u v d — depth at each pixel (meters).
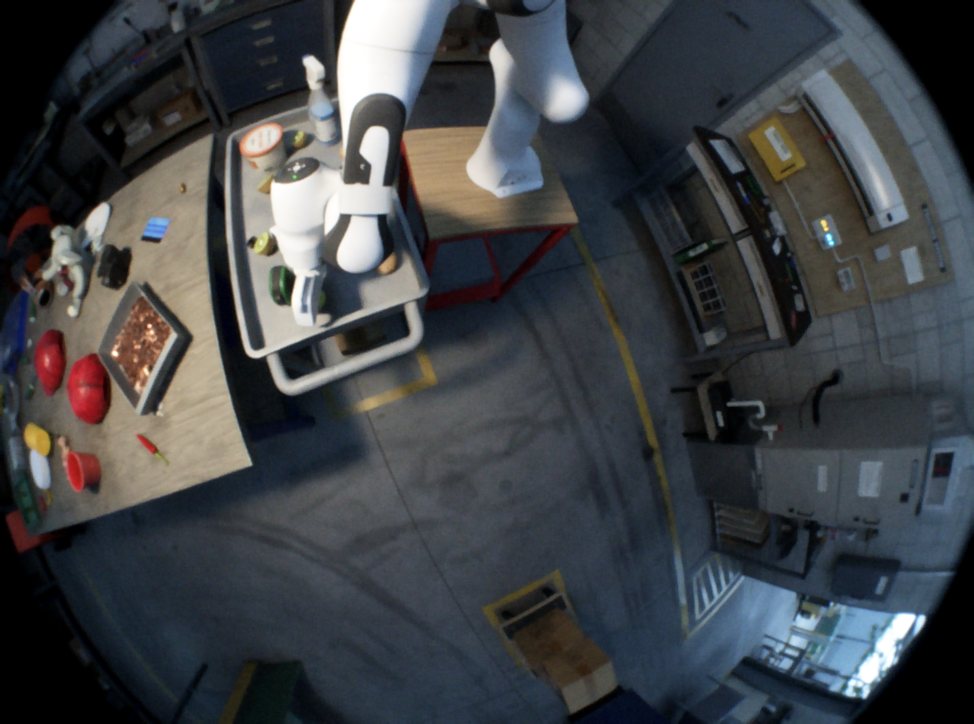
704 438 1.727
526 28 0.284
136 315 0.446
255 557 1.068
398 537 1.294
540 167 0.743
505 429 1.507
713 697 1.327
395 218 0.687
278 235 0.432
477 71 1.830
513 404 1.535
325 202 0.386
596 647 0.960
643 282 1.896
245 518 1.092
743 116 1.080
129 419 0.419
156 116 0.897
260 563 1.070
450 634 1.265
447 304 1.373
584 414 1.637
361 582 1.204
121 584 0.633
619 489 1.642
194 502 1.011
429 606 1.269
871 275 0.715
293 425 0.988
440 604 1.285
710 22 0.805
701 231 1.792
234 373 1.012
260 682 0.740
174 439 0.463
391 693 1.089
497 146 0.621
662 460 1.758
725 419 1.523
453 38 1.625
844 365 1.033
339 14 1.170
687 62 1.170
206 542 0.990
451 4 0.198
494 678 1.267
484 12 1.557
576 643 1.023
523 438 1.525
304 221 0.376
